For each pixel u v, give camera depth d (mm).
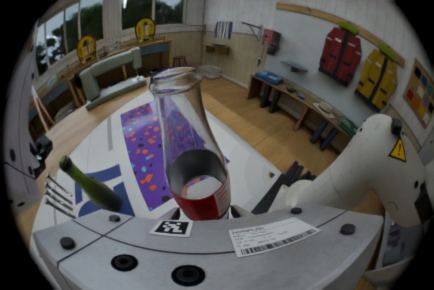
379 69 476
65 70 830
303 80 1450
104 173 308
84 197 230
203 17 2089
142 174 335
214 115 565
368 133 76
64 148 322
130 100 625
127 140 416
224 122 537
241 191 338
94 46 966
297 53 1305
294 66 1271
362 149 82
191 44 2470
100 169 313
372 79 613
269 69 1777
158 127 479
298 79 1501
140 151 390
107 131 437
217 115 567
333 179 123
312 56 1169
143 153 386
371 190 938
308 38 1062
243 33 1734
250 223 50
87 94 496
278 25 1239
